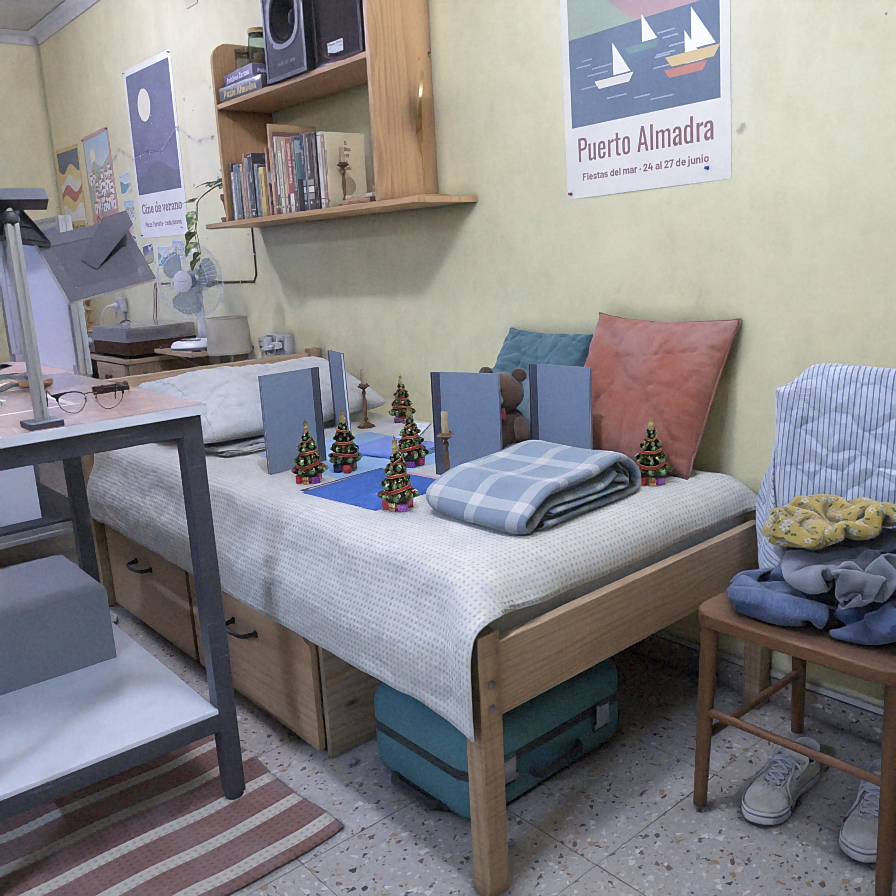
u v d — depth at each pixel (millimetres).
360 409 2849
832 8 1734
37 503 3255
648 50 2071
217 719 1801
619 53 2134
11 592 2024
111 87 4517
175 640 2597
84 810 1846
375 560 1674
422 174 2684
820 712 2040
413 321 2954
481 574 1500
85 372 3221
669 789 1825
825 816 1709
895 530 1593
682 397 1992
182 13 3788
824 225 1832
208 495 1719
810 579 1494
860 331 1816
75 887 1613
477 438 2071
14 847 1733
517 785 1794
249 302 3805
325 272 3307
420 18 2599
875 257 1764
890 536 1551
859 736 1975
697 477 1999
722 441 2121
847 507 1601
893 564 1471
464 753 1703
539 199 2424
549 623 1546
